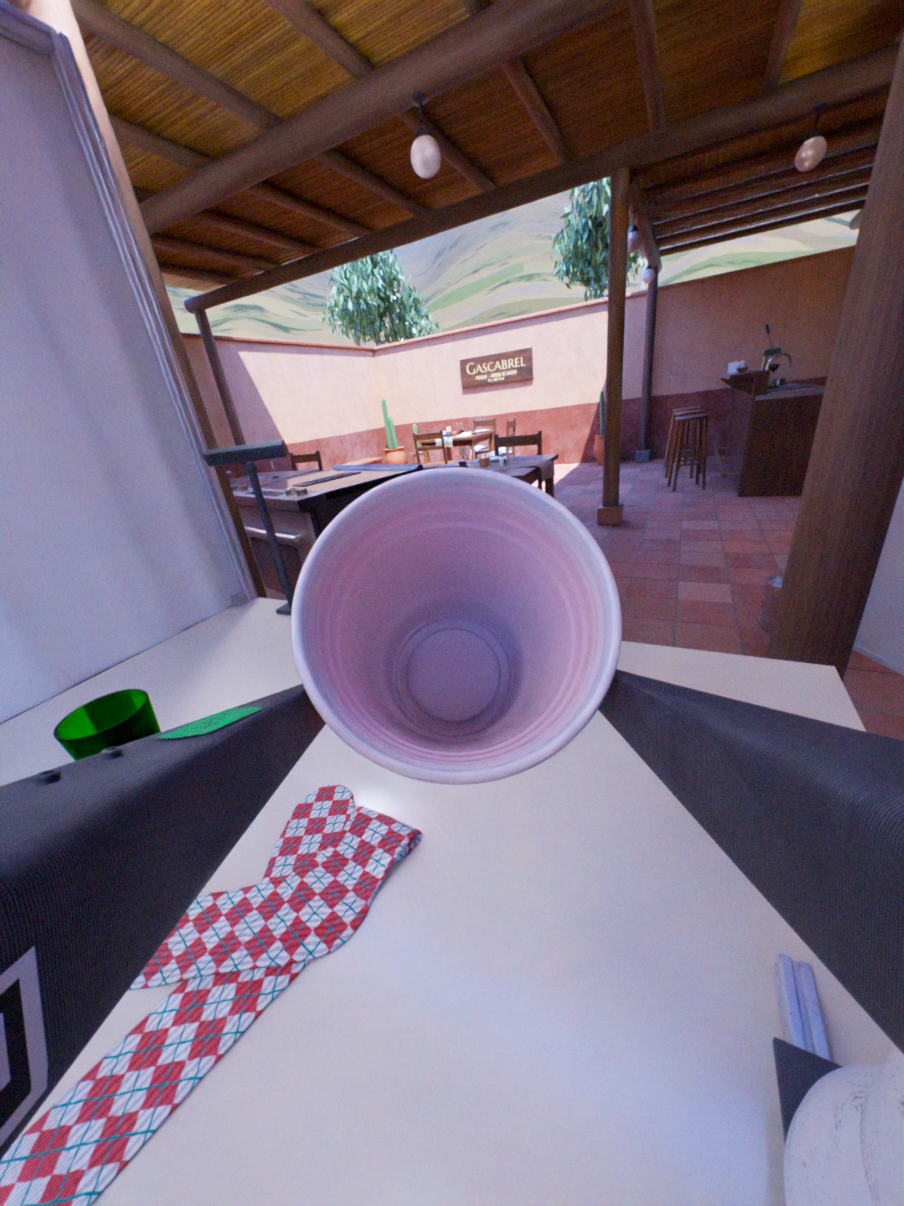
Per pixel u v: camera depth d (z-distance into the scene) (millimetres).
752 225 5427
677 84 2596
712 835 76
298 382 6625
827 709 565
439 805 501
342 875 433
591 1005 323
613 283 3259
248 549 1697
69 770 64
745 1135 260
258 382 6009
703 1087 280
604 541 3597
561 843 441
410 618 222
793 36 2329
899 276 653
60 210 779
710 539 3340
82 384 831
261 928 393
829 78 2437
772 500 4081
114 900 52
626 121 2899
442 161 3086
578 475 6387
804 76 2493
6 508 753
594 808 473
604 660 122
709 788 76
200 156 2627
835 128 3350
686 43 2276
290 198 3221
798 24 2253
